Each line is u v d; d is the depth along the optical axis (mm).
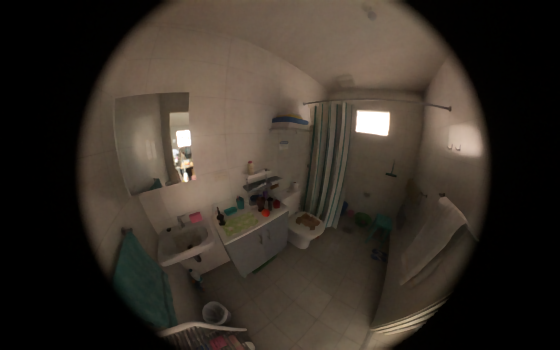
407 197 1177
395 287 451
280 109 1173
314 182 1498
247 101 887
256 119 1005
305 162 1774
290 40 669
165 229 572
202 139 717
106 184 152
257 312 578
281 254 1291
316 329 412
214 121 745
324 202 1537
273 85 1019
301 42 687
